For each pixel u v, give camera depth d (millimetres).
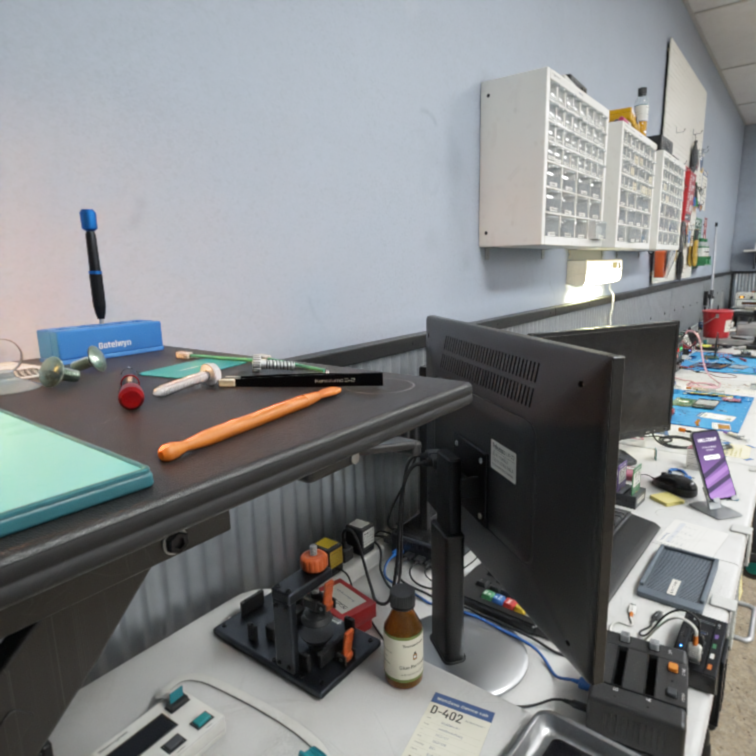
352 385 398
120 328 565
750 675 1933
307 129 921
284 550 952
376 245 1099
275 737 583
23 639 234
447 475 710
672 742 591
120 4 663
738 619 2231
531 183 1326
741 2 3013
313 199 948
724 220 5321
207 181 780
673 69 2891
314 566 666
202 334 800
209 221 790
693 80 3335
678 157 3224
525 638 820
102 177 666
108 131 666
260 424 305
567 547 559
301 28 889
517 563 646
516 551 637
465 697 631
